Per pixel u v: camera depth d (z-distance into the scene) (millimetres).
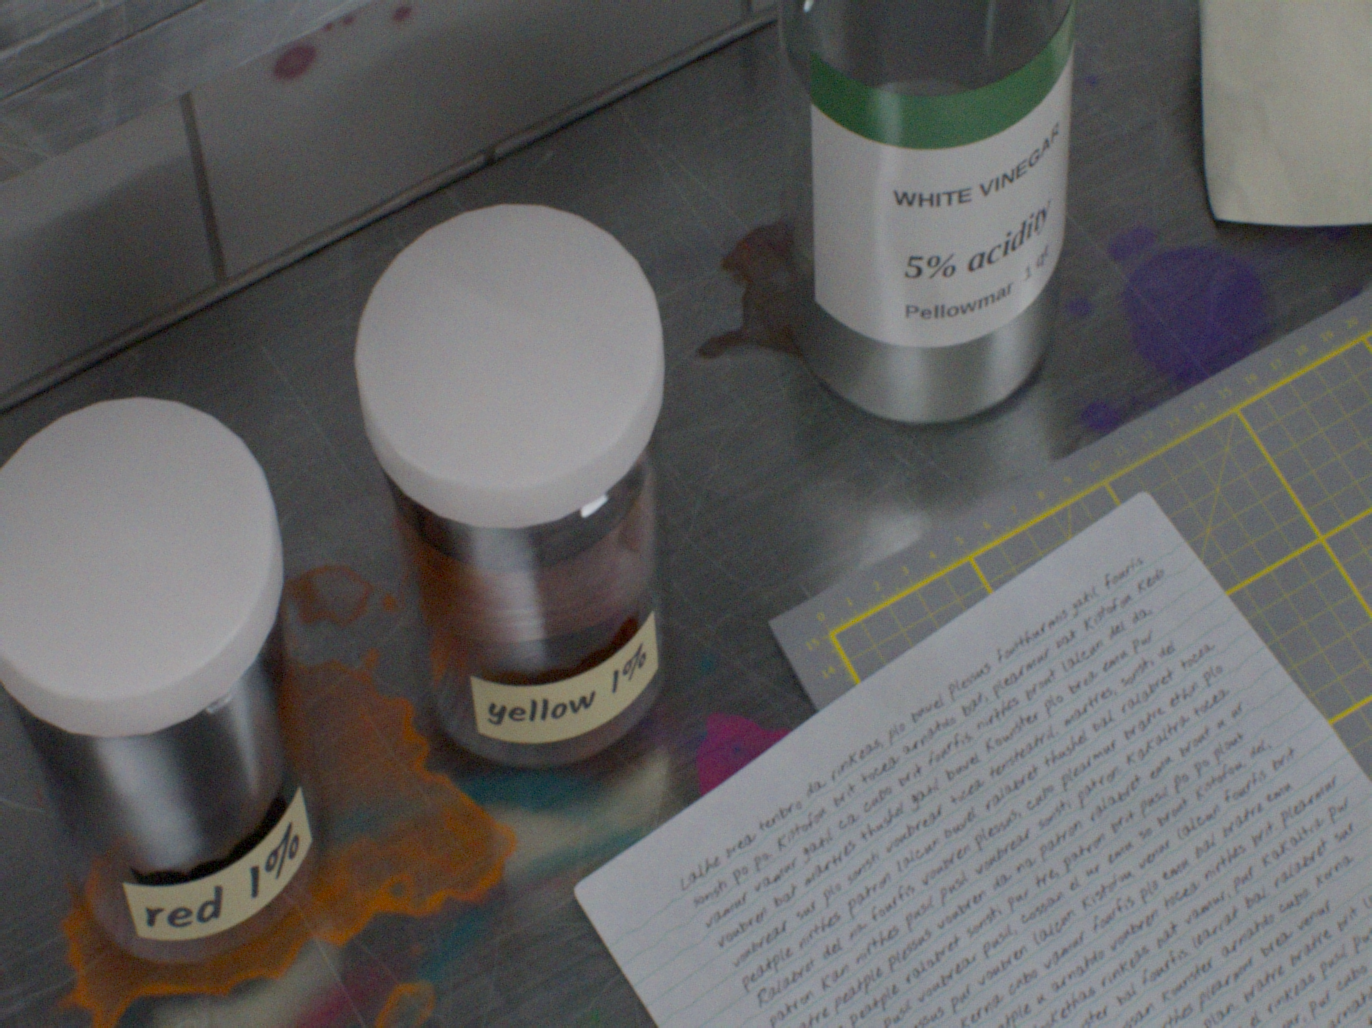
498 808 1076
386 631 1110
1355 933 1036
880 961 1041
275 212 1169
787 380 1152
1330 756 1067
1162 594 1099
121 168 1120
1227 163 1177
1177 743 1072
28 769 1089
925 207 1059
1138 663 1087
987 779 1069
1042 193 1080
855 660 1093
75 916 1062
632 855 1063
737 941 1048
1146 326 1157
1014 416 1141
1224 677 1083
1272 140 1174
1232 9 1179
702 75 1219
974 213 1064
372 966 1050
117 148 1113
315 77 1137
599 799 1076
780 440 1140
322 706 1097
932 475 1131
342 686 1100
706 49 1226
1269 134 1174
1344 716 1075
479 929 1055
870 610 1102
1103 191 1186
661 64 1222
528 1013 1040
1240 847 1052
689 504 1129
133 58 799
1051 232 1102
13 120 792
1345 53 1179
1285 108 1173
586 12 1183
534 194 1196
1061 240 1120
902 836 1060
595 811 1074
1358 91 1178
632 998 1041
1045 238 1099
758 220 1186
